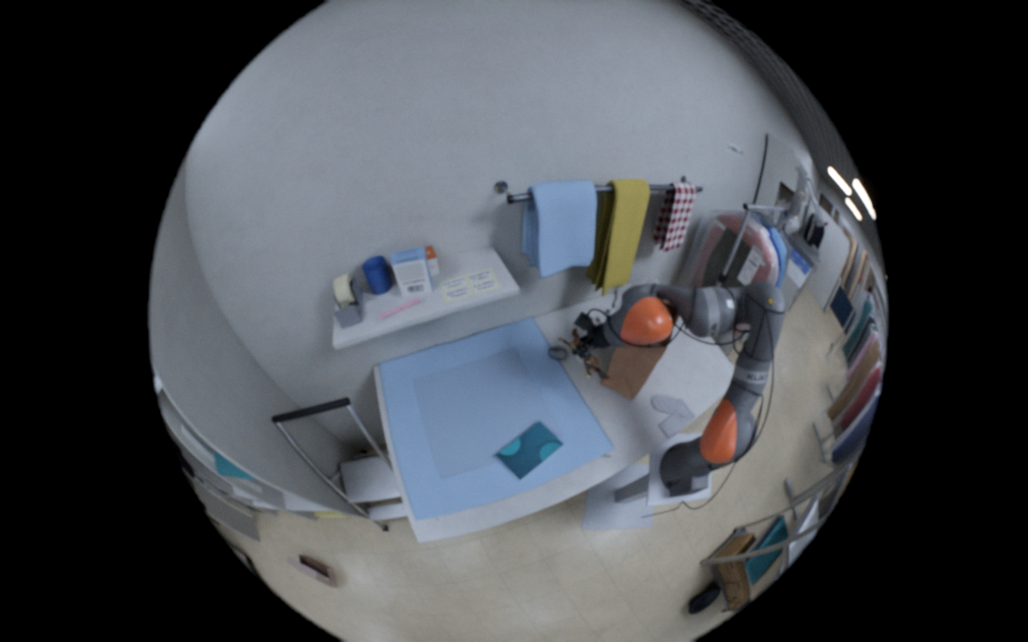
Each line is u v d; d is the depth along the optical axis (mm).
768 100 721
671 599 743
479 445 946
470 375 1149
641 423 988
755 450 1514
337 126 489
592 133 812
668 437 928
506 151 771
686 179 1114
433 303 806
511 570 1159
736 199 1396
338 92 409
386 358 1173
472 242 965
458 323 1209
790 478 1128
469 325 1245
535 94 650
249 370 735
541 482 849
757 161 1191
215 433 336
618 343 769
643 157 949
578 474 867
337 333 724
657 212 1207
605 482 1577
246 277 599
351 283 746
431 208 814
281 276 692
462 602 934
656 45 523
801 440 1366
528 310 1331
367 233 771
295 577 547
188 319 313
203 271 426
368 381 1224
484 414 1032
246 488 596
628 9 363
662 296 723
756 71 496
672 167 1033
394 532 1280
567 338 1284
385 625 556
